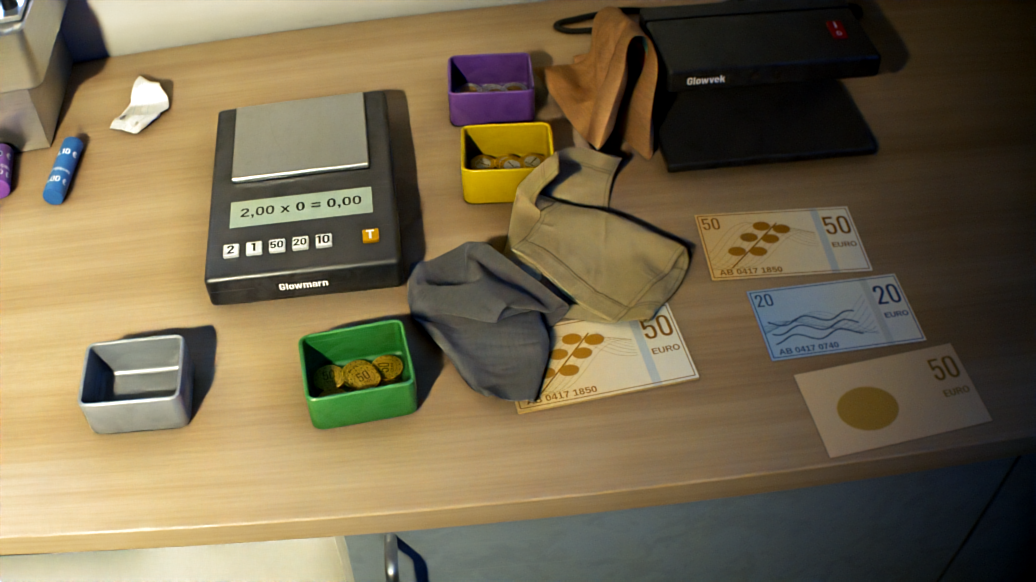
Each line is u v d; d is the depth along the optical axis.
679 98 0.946
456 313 0.826
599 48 0.966
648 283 0.813
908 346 0.735
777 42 0.847
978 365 0.708
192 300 0.913
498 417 0.774
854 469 0.691
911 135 0.880
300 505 0.758
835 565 0.839
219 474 0.789
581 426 0.754
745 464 0.703
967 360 0.714
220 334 0.881
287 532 0.763
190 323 0.896
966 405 0.689
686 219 0.866
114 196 1.026
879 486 0.744
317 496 0.760
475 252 0.846
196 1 1.143
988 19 0.971
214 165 0.967
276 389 0.832
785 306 0.785
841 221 0.829
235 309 0.897
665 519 0.779
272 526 0.757
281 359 0.851
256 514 0.760
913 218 0.816
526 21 1.095
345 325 0.862
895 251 0.797
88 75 1.178
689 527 0.788
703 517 0.777
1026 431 0.662
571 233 0.856
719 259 0.830
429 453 0.765
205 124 1.074
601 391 0.767
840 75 0.832
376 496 0.750
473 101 0.972
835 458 0.689
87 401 0.826
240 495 0.773
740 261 0.824
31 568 1.115
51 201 1.031
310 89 1.081
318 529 0.758
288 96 1.080
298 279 0.863
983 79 0.912
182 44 1.186
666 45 0.869
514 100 0.964
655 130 0.924
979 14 0.979
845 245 0.812
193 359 0.869
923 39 0.967
